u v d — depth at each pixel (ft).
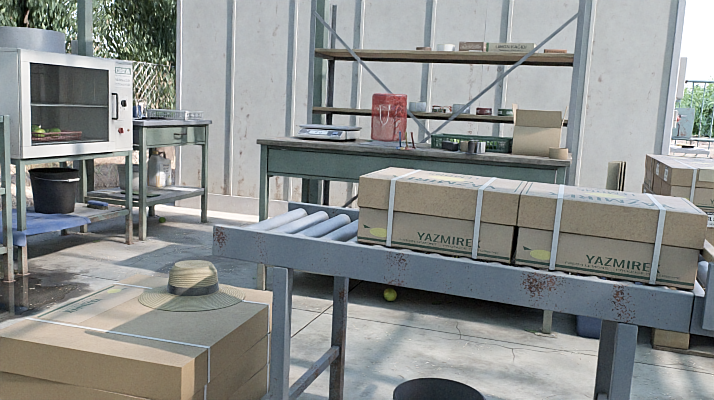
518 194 5.013
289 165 11.120
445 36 16.792
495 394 7.843
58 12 27.044
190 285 7.399
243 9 18.527
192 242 15.224
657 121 15.434
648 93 15.424
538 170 9.807
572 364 8.904
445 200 5.199
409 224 5.335
